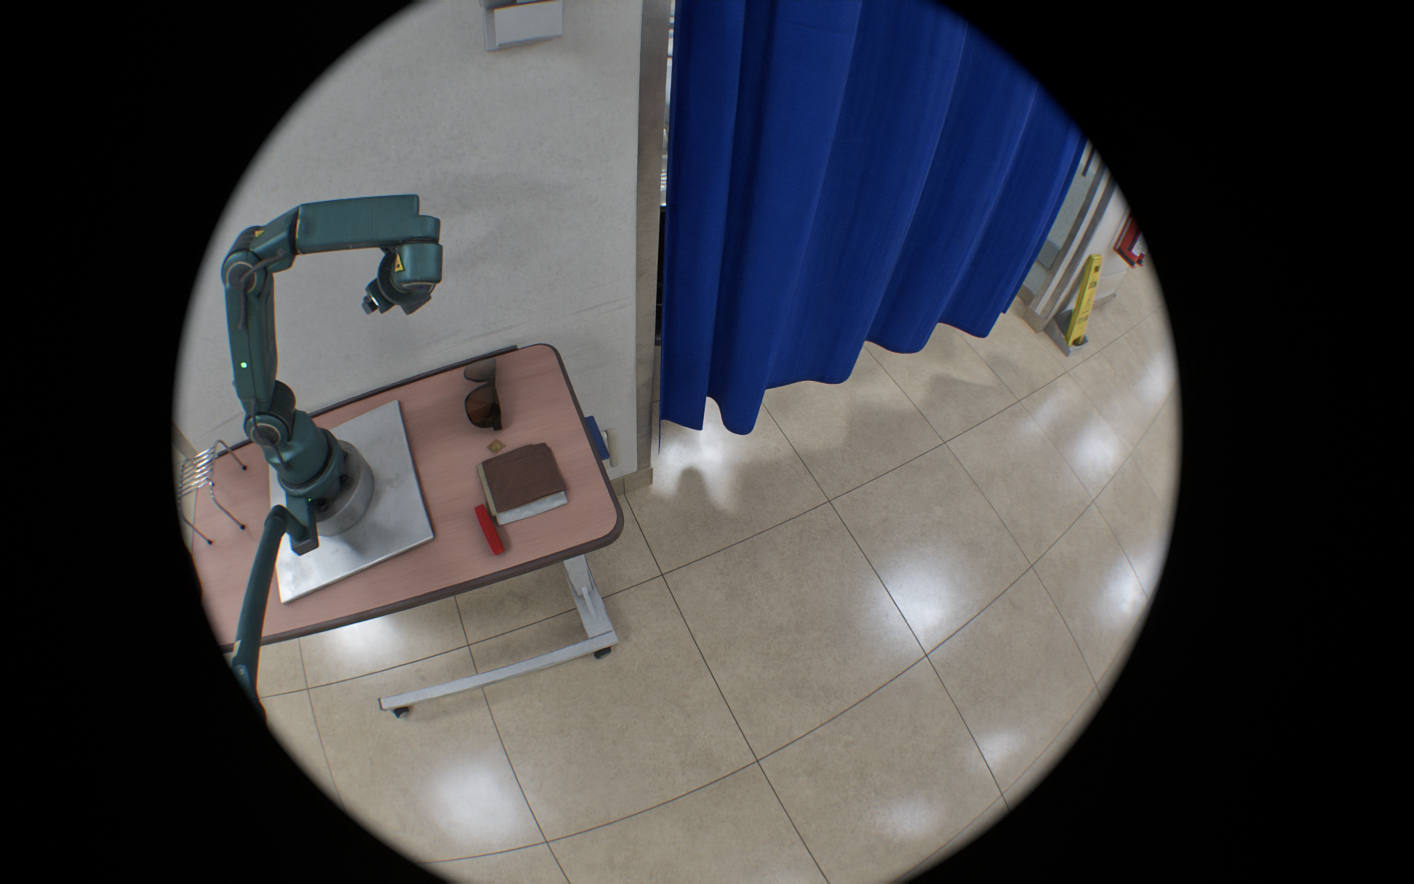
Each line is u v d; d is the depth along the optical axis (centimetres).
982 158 107.4
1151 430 192.4
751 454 167.3
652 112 66.5
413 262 39.0
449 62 47.0
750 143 89.0
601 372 109.2
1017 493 163.1
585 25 50.8
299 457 51.1
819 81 67.4
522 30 41.5
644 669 123.7
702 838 95.8
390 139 51.5
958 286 171.7
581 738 110.9
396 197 37.4
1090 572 142.0
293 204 49.8
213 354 56.7
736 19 59.6
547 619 130.0
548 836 93.0
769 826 98.0
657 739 112.3
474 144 58.8
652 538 147.1
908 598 138.2
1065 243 187.0
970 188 116.3
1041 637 128.0
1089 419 191.1
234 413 67.2
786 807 101.3
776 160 83.0
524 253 77.6
